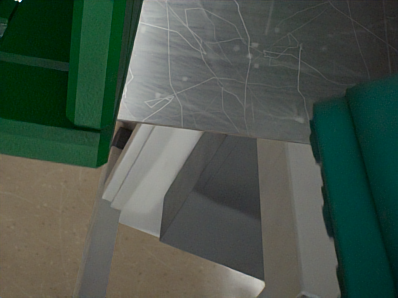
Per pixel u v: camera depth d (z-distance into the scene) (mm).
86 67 127
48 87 148
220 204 1006
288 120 276
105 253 1080
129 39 154
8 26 168
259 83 268
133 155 1114
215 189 991
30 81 149
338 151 57
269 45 258
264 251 438
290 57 260
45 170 1422
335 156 57
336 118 60
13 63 154
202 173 979
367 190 53
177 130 1066
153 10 254
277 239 427
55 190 1450
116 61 127
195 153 1056
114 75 129
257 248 1048
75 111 132
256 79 267
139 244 1516
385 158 54
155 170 1112
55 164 1412
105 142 138
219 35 258
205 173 977
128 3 129
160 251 1522
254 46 259
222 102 274
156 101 276
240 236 1037
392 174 52
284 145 477
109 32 123
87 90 130
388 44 254
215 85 270
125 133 1305
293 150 473
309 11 250
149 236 1500
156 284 1580
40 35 165
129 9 135
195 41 260
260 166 505
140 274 1566
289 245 408
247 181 979
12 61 156
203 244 1052
